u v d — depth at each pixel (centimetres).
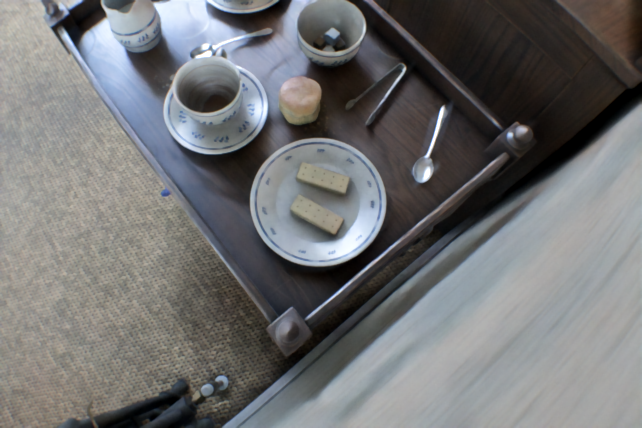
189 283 120.1
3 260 120.8
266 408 84.1
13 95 139.4
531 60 56.1
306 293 50.7
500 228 54.8
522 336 16.6
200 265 121.8
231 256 48.5
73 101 138.2
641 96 47.1
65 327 115.5
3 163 131.0
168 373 112.6
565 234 25.3
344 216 53.4
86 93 139.2
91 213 126.1
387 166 56.2
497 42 59.3
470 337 22.1
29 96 139.1
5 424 106.0
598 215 22.4
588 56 46.7
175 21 63.1
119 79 59.7
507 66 60.7
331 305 46.8
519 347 15.8
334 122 58.1
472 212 95.0
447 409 15.9
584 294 15.0
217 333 116.0
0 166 130.6
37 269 120.4
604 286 13.9
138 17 54.7
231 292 119.5
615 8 43.7
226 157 56.2
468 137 57.7
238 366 113.5
